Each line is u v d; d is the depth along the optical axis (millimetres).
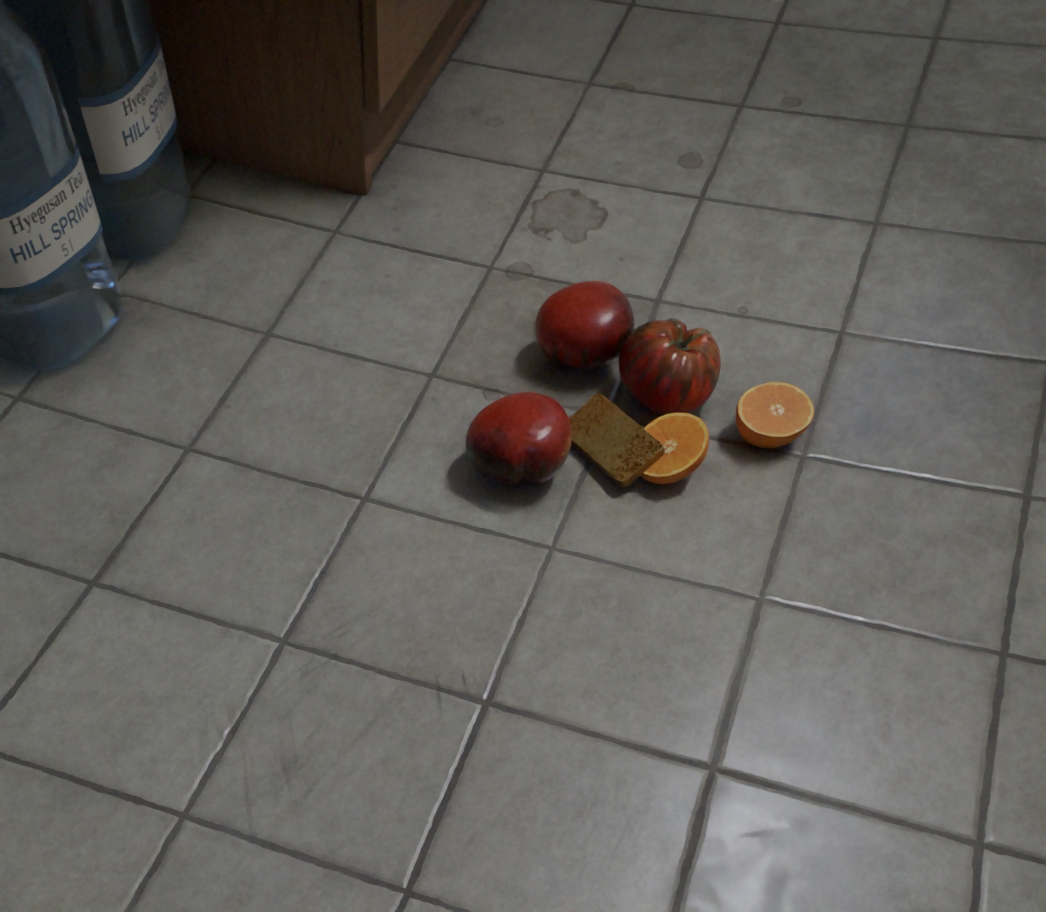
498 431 898
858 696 815
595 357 987
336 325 1078
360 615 869
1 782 782
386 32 1078
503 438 896
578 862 739
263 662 843
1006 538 899
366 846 748
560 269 1120
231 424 999
